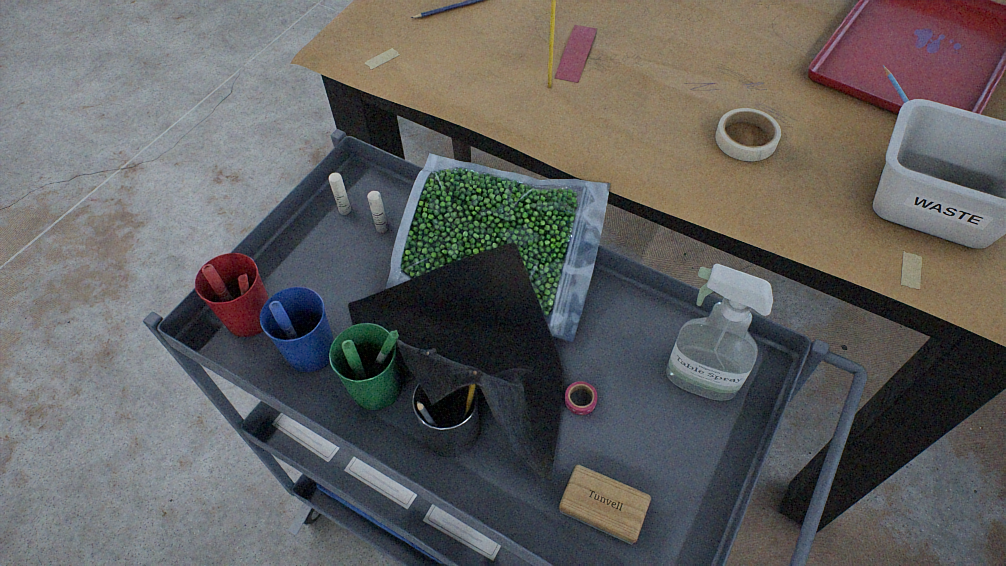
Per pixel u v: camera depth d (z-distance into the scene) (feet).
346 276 3.590
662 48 4.107
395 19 4.301
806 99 3.845
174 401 6.140
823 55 4.004
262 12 9.206
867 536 5.419
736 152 3.575
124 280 6.865
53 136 7.982
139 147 7.868
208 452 5.876
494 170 3.639
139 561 5.406
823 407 6.009
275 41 8.873
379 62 4.077
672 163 3.601
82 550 5.460
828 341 6.362
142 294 6.770
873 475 4.415
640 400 3.182
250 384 3.092
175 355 3.490
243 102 8.256
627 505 2.830
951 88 3.849
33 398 6.182
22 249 7.095
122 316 6.635
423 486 2.979
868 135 3.685
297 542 5.458
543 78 3.981
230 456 5.853
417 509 4.085
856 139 3.671
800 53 4.058
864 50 4.039
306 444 4.315
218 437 5.948
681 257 6.909
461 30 4.233
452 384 2.664
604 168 3.597
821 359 3.152
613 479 2.897
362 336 3.090
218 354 3.350
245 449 5.884
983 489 5.608
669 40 4.146
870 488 4.542
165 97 8.321
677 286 3.393
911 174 3.049
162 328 3.296
